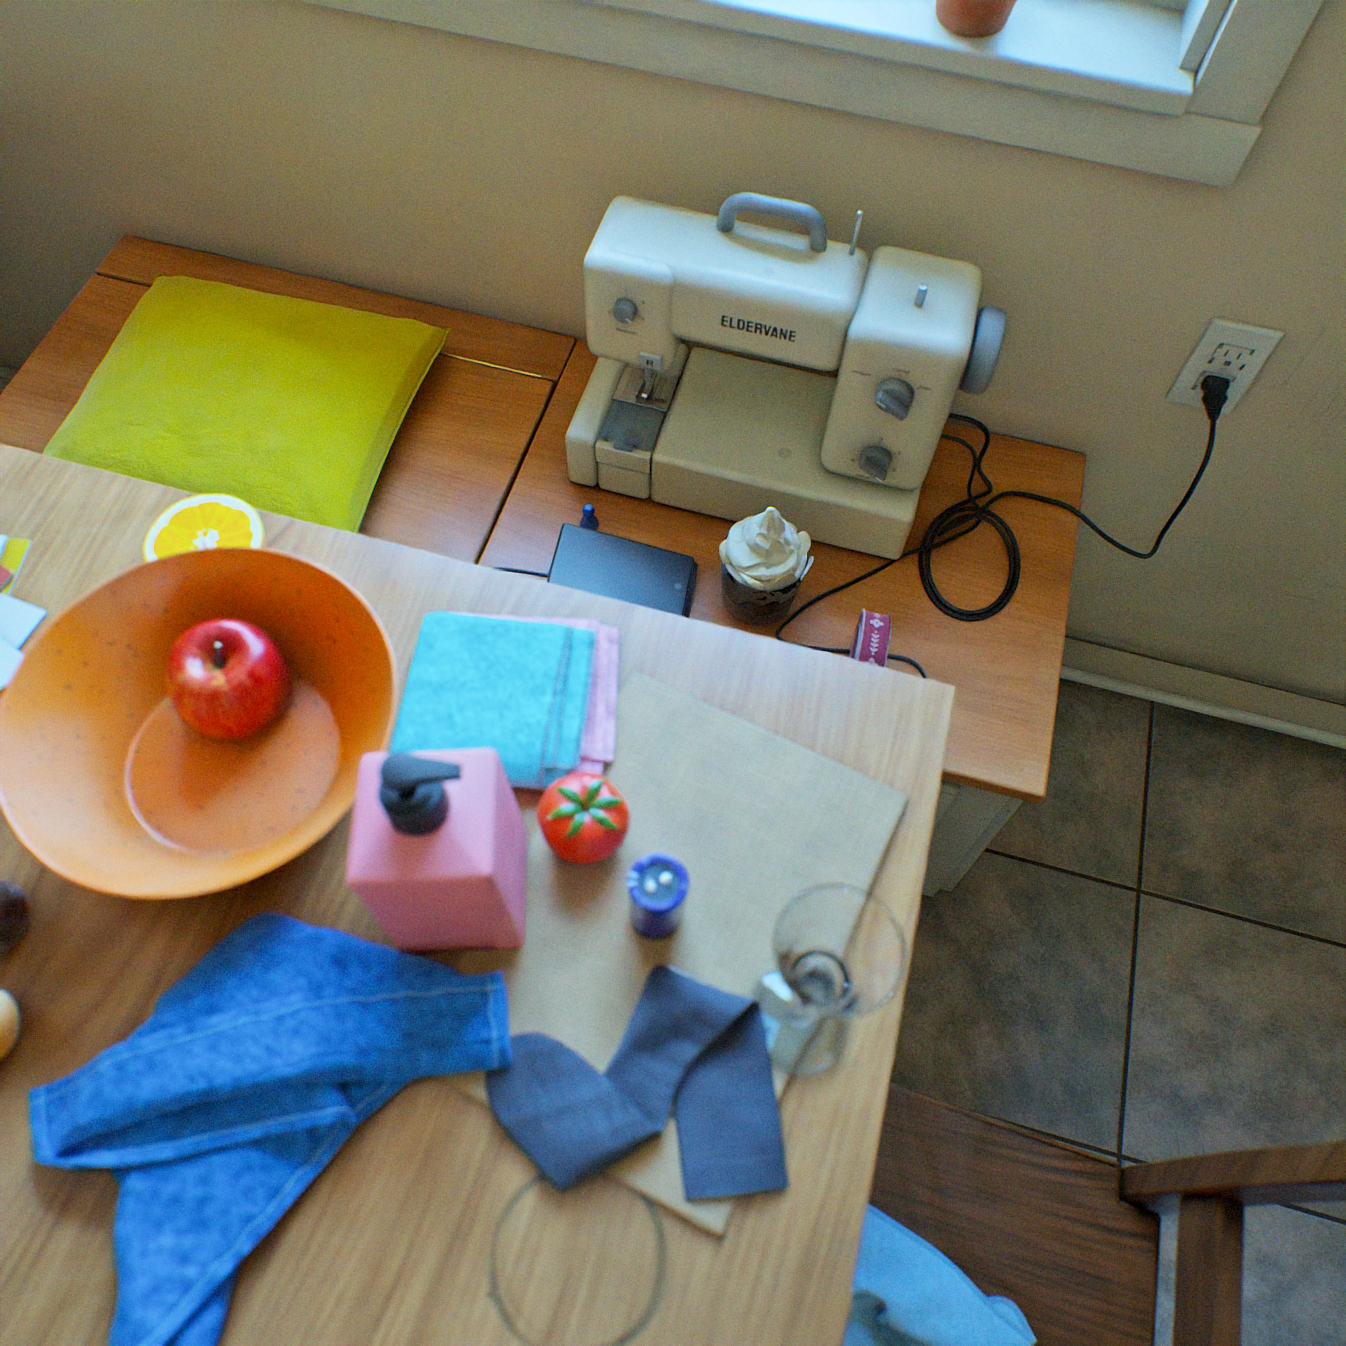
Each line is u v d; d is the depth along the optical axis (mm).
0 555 823
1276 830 1562
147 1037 624
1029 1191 908
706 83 1030
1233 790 1590
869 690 793
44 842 640
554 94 1083
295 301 1258
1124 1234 895
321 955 659
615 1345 593
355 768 704
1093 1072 1394
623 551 1143
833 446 1106
